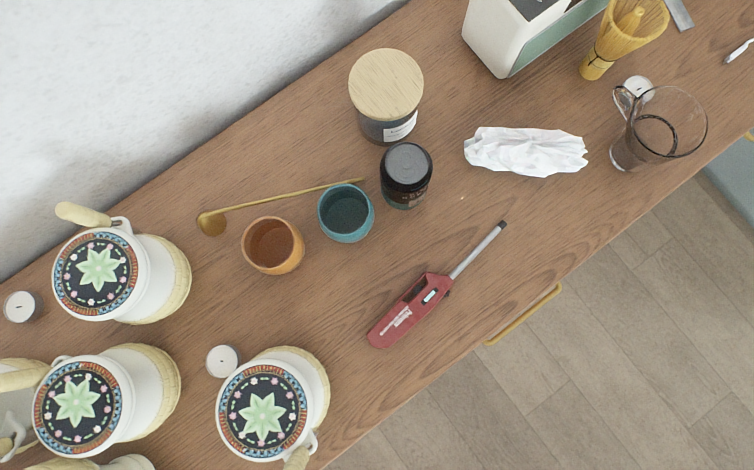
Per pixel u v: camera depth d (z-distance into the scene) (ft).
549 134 1.660
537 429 4.238
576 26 1.890
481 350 4.359
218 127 1.972
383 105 1.586
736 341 4.355
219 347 1.715
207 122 1.890
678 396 4.277
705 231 4.532
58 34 1.166
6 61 1.138
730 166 4.299
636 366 4.324
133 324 1.666
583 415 4.255
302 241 1.706
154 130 1.718
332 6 1.778
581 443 4.215
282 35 1.732
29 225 1.716
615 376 4.310
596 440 4.218
